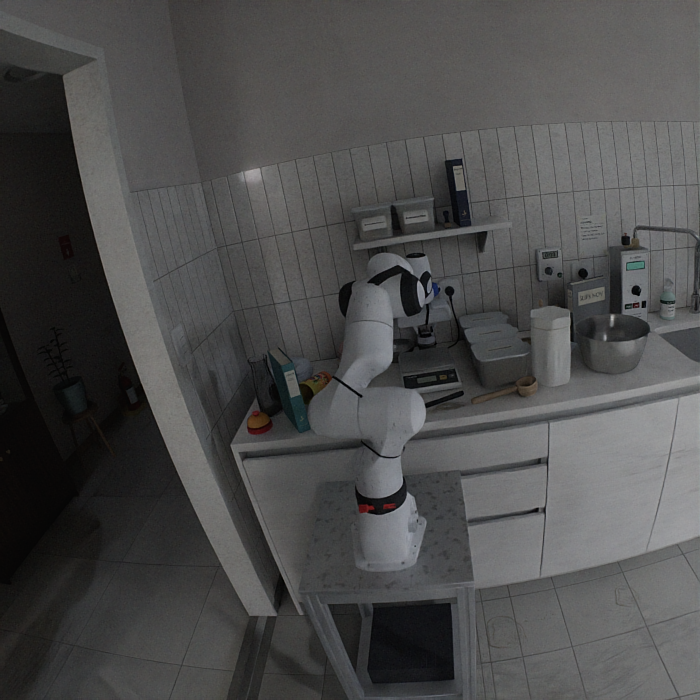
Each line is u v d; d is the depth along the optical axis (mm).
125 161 1156
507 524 1479
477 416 1325
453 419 1333
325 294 1836
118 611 1806
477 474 1420
